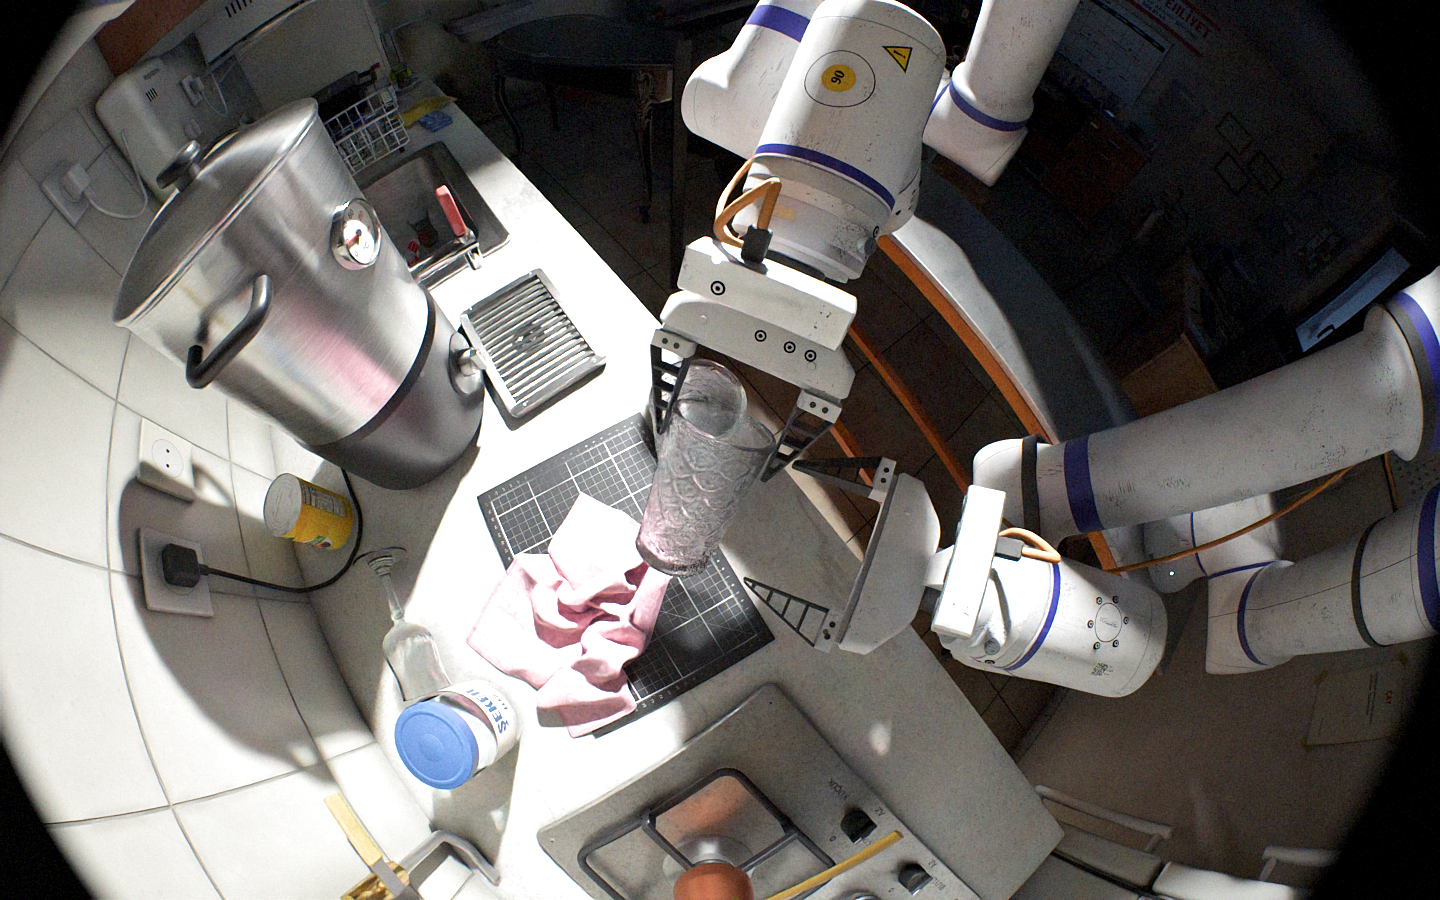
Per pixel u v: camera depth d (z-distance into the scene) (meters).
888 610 0.267
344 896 0.115
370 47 0.796
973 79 0.436
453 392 0.398
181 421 0.253
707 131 0.360
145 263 0.085
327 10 0.546
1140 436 0.241
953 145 0.591
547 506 0.450
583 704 0.371
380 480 0.388
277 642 0.279
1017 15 0.269
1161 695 0.666
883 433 1.513
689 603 0.423
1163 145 1.740
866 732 0.380
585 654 0.358
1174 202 1.980
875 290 1.774
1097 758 0.712
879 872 0.298
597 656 0.356
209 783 0.094
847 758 0.368
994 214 2.176
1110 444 0.269
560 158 2.027
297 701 0.255
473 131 0.736
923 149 2.156
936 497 1.434
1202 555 0.377
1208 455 0.174
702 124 0.353
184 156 0.085
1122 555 0.499
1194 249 1.702
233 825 0.087
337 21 0.612
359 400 0.281
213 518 0.265
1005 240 0.752
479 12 1.437
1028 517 0.333
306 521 0.337
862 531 1.374
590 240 1.774
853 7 0.158
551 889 0.283
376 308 0.261
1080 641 0.196
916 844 0.311
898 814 0.339
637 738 0.369
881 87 0.175
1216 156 1.273
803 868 0.304
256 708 0.197
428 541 0.426
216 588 0.227
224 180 0.107
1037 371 0.618
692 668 0.399
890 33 0.158
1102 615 0.195
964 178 1.548
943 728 0.380
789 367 0.281
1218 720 0.388
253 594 0.280
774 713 0.377
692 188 1.951
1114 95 1.515
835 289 0.204
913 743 0.374
